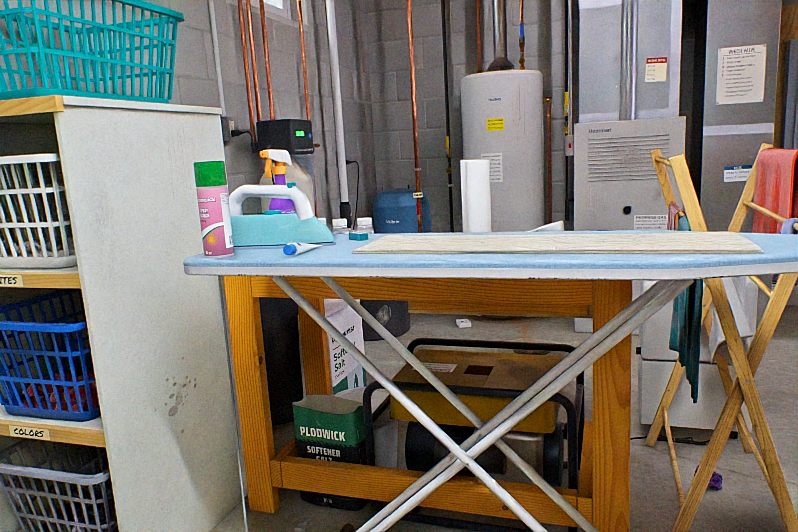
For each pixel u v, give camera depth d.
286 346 2.525
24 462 1.747
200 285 1.809
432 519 1.820
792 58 3.523
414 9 4.235
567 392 2.732
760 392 2.620
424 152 4.409
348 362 2.551
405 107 4.389
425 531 1.800
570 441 1.636
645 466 2.086
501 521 1.827
